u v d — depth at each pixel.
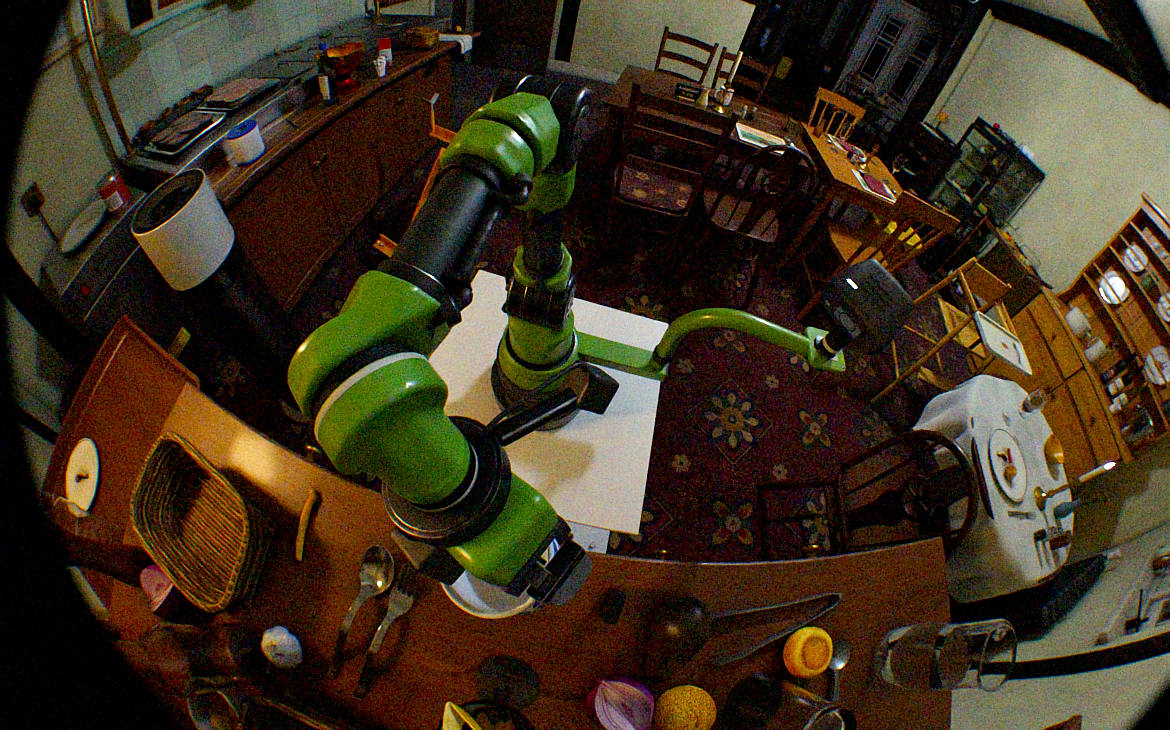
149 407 0.247
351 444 0.083
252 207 0.799
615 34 3.291
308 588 0.208
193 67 0.576
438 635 0.240
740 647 0.307
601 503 0.544
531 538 0.145
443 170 0.154
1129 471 0.861
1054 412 1.384
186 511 0.163
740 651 0.299
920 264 3.026
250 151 0.626
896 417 1.736
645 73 1.985
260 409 0.883
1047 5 1.459
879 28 4.979
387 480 0.110
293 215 1.029
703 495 1.260
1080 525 1.058
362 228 1.600
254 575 0.171
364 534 0.282
